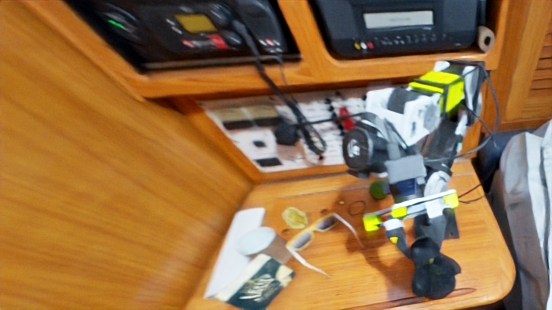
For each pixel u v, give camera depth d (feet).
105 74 1.280
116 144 1.282
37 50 1.051
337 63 1.474
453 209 1.991
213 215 1.812
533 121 2.269
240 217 1.952
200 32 1.311
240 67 1.494
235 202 2.048
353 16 1.334
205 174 1.797
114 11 1.212
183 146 1.657
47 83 1.066
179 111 1.666
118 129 1.301
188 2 1.240
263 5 1.227
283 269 1.524
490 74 1.693
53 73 1.089
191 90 1.441
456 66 1.262
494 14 1.473
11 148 0.944
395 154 0.721
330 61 1.441
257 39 1.328
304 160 2.191
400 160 0.680
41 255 0.978
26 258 0.940
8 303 0.885
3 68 0.953
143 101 1.446
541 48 1.730
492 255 1.713
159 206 1.447
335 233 1.883
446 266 1.087
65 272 1.035
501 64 1.776
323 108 1.822
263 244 1.713
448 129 1.454
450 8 1.378
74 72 1.159
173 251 1.488
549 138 1.628
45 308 0.968
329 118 1.773
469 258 1.700
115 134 1.284
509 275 1.603
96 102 1.225
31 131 1.000
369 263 1.691
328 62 1.442
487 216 1.969
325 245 1.806
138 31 1.287
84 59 1.203
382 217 1.988
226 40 1.360
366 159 0.846
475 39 1.568
